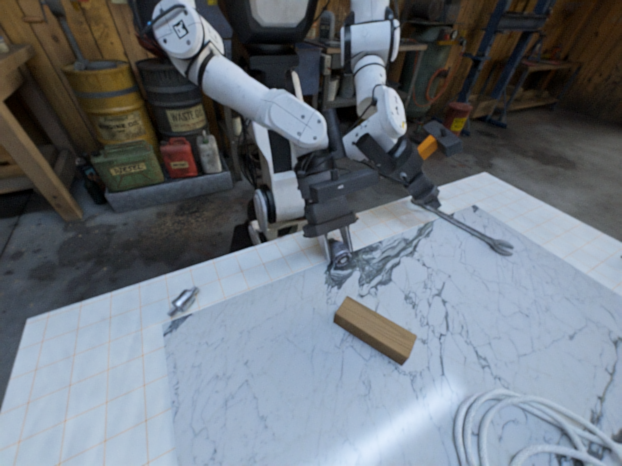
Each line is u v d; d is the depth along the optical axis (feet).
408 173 1.787
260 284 1.670
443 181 7.252
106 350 1.332
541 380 1.300
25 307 3.978
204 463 1.024
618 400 1.246
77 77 4.666
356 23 1.927
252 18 1.732
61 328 1.408
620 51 10.806
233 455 1.045
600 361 1.381
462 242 2.028
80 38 5.346
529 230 2.176
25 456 1.024
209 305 1.545
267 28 1.811
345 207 1.700
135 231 5.303
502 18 7.877
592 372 1.338
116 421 1.117
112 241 5.072
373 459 1.053
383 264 1.828
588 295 1.698
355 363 1.326
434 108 11.208
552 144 9.514
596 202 6.757
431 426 1.142
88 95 4.869
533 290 1.711
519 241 2.062
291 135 1.464
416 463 1.049
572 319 1.562
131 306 1.521
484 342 1.435
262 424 1.124
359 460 1.049
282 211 2.725
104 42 5.533
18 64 4.385
